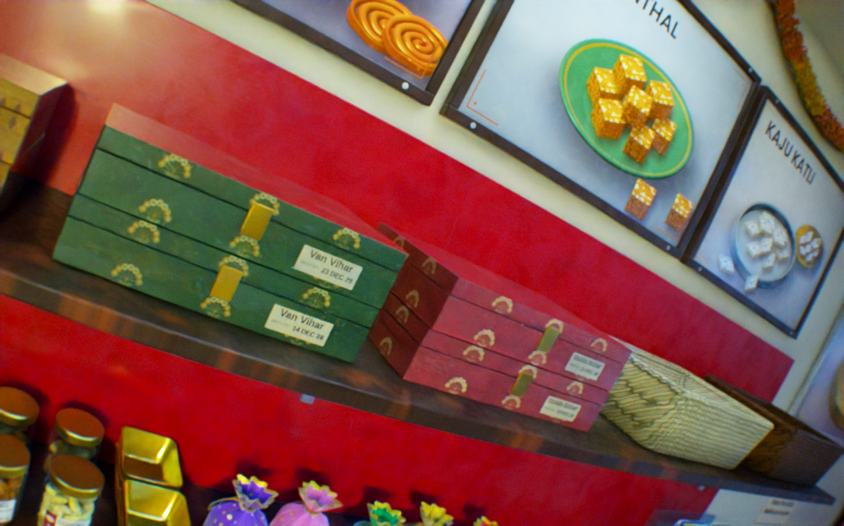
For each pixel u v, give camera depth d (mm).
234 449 866
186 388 807
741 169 1129
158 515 691
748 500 1637
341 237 574
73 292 436
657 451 861
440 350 659
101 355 744
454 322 652
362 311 606
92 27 622
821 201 1293
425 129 852
